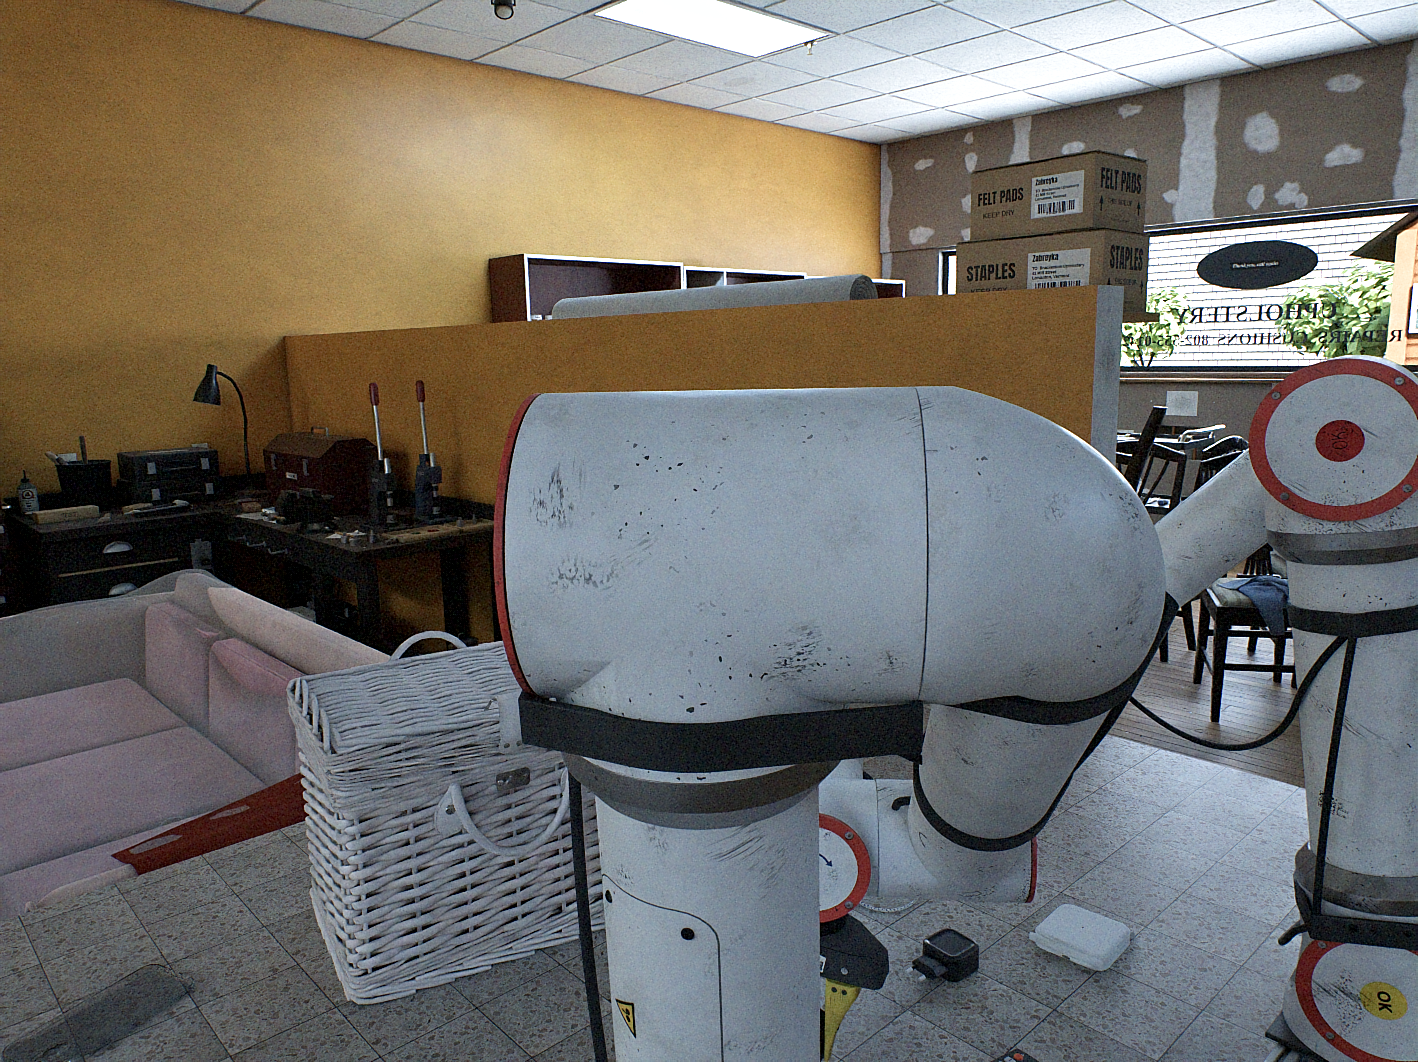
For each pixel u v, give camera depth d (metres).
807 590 0.318
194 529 4.205
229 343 4.842
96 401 4.482
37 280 4.281
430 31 5.021
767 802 0.351
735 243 7.102
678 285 6.328
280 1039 1.006
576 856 0.455
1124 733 3.642
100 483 4.275
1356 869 0.765
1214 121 6.305
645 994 0.394
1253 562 3.982
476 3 4.636
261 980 1.102
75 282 4.377
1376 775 0.747
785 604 0.320
